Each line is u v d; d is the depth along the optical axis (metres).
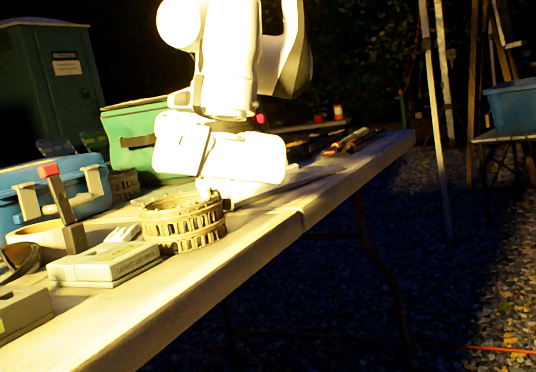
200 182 0.812
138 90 45.544
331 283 2.611
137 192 1.340
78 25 7.411
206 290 0.654
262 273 2.926
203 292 0.649
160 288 0.634
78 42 7.379
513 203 3.404
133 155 1.437
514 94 2.836
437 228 3.145
